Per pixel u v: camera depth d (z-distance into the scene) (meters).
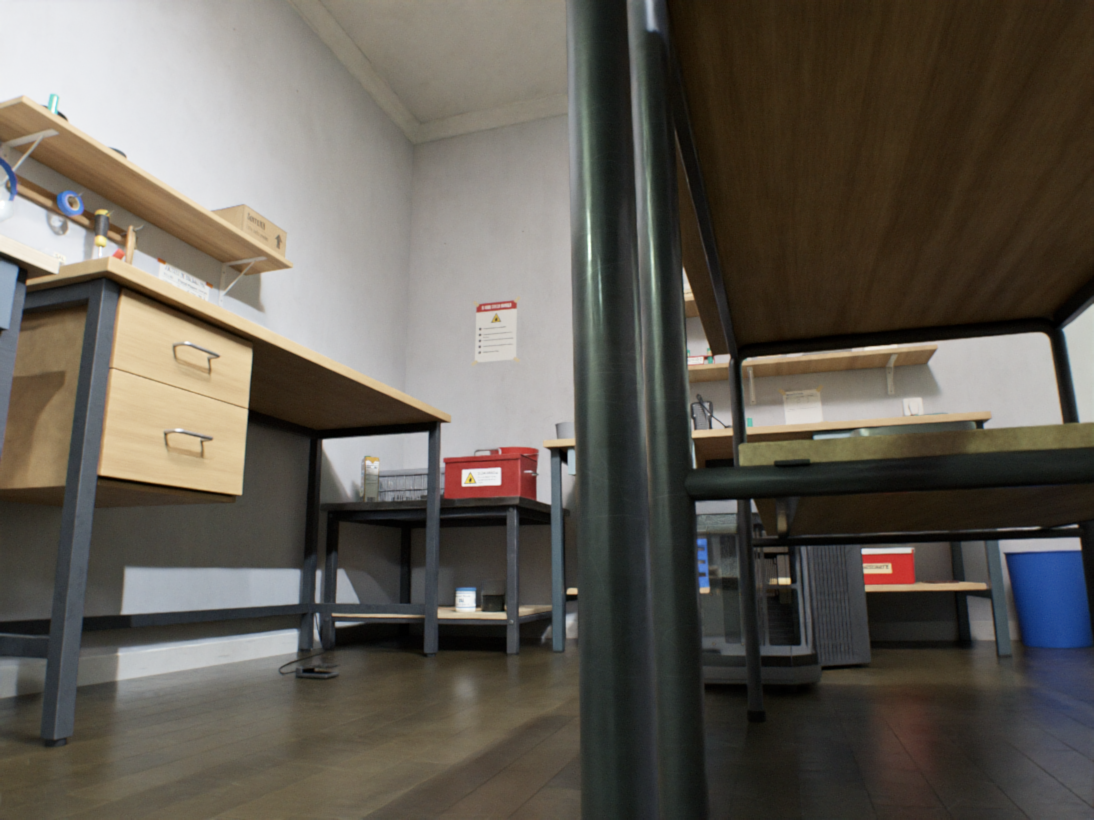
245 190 2.592
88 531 1.264
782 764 1.064
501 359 3.528
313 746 1.208
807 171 0.856
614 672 0.253
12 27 1.758
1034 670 1.896
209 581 2.293
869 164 0.840
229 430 1.626
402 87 3.576
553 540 2.693
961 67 0.671
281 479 2.677
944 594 2.773
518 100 3.692
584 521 0.269
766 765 1.061
